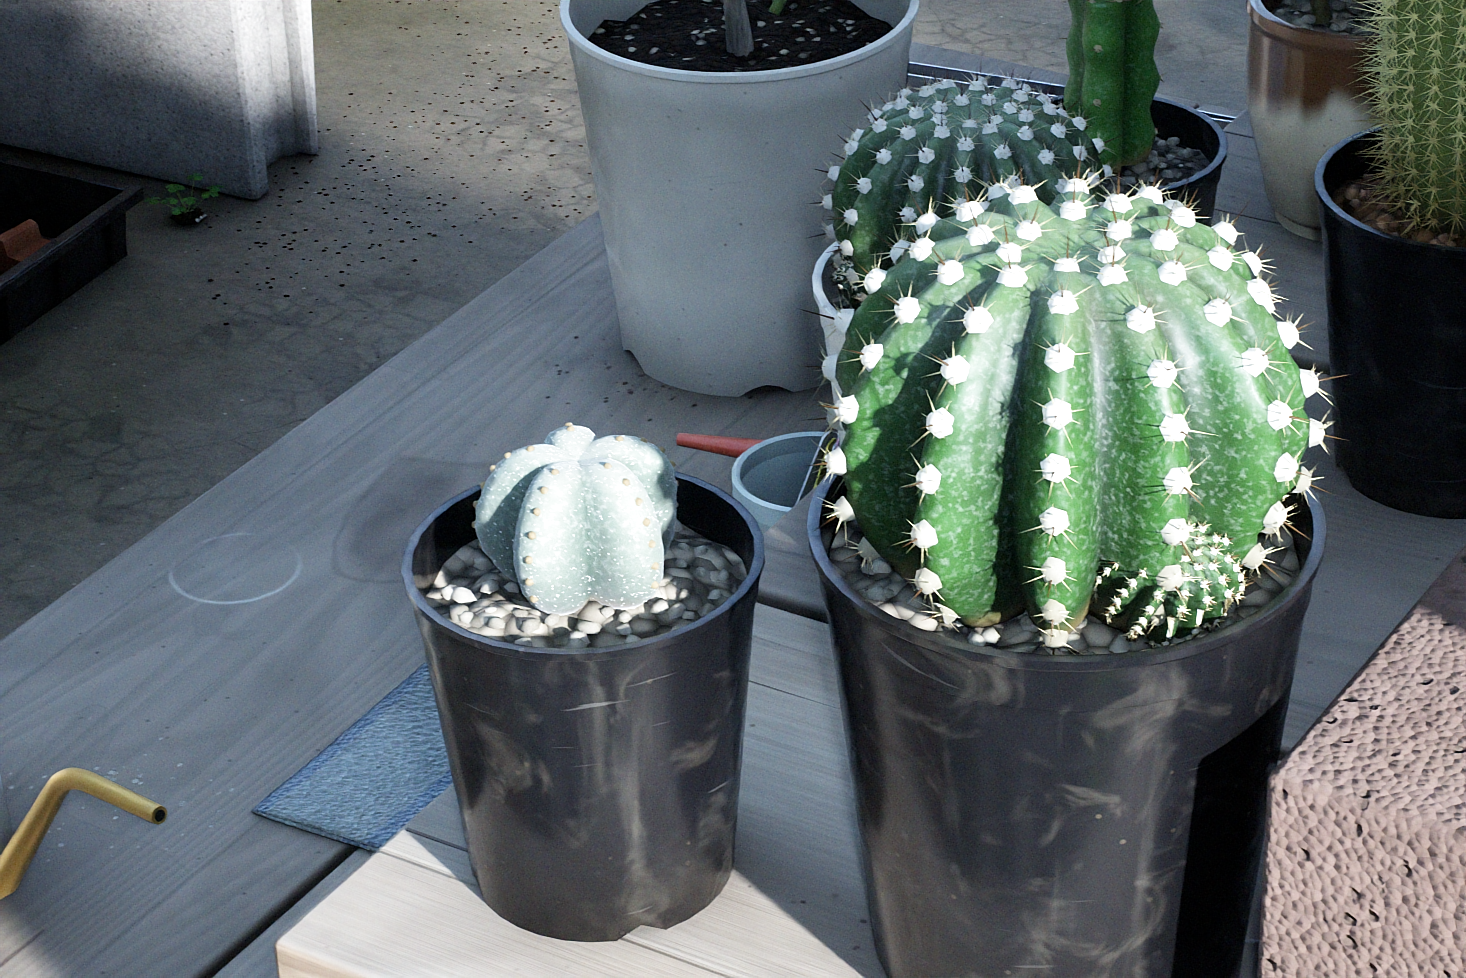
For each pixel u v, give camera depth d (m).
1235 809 0.833
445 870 0.937
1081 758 0.803
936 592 0.790
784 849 0.940
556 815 0.885
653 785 0.883
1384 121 1.030
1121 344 0.774
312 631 1.387
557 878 0.898
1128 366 0.773
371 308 2.911
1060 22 3.353
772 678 1.009
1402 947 0.791
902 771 0.829
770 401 1.529
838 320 0.815
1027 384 0.777
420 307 2.909
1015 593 0.810
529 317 1.602
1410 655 0.829
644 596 0.875
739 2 1.496
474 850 0.915
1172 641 0.808
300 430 1.522
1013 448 0.786
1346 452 1.083
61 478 2.693
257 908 1.238
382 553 1.435
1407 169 1.036
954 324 0.789
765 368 1.525
